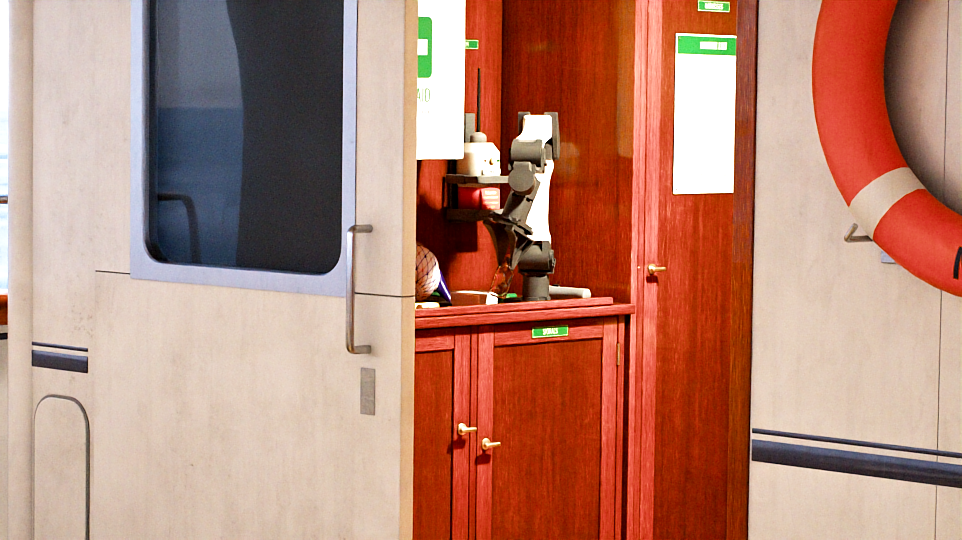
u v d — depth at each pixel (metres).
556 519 6.048
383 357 4.669
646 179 6.193
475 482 5.844
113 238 5.215
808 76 4.030
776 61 4.073
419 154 6.069
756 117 4.106
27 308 5.497
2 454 6.583
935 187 3.872
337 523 4.773
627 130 6.165
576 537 6.100
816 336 4.039
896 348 3.933
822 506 4.043
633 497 6.226
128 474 5.210
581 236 6.282
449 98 6.128
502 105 6.453
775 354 4.097
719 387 6.437
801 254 4.053
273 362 4.883
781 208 4.078
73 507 5.412
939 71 3.859
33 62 5.461
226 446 4.990
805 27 4.031
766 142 4.093
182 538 5.096
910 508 3.926
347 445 4.746
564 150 6.311
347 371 4.738
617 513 6.188
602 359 6.122
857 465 3.991
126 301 5.193
